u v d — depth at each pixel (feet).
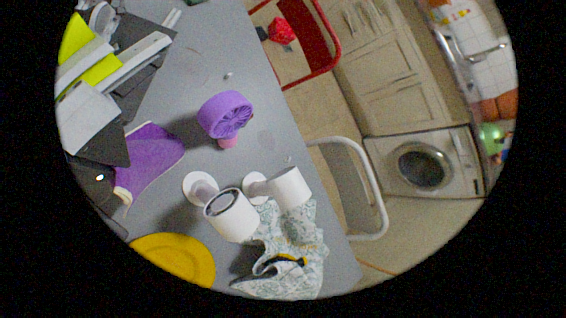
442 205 4.147
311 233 1.287
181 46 1.440
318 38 2.438
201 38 1.550
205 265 1.021
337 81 6.148
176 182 1.153
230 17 1.768
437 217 3.835
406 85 4.483
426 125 4.348
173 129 1.243
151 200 1.045
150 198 1.046
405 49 4.287
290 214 1.351
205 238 1.124
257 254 1.250
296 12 2.530
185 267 0.979
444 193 4.322
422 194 4.489
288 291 1.088
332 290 1.421
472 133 3.777
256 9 2.633
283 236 1.386
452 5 4.650
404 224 4.114
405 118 4.718
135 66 0.400
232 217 0.761
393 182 5.378
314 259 1.350
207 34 1.589
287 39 5.131
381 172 5.619
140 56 0.385
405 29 4.164
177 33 1.369
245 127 1.520
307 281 1.105
